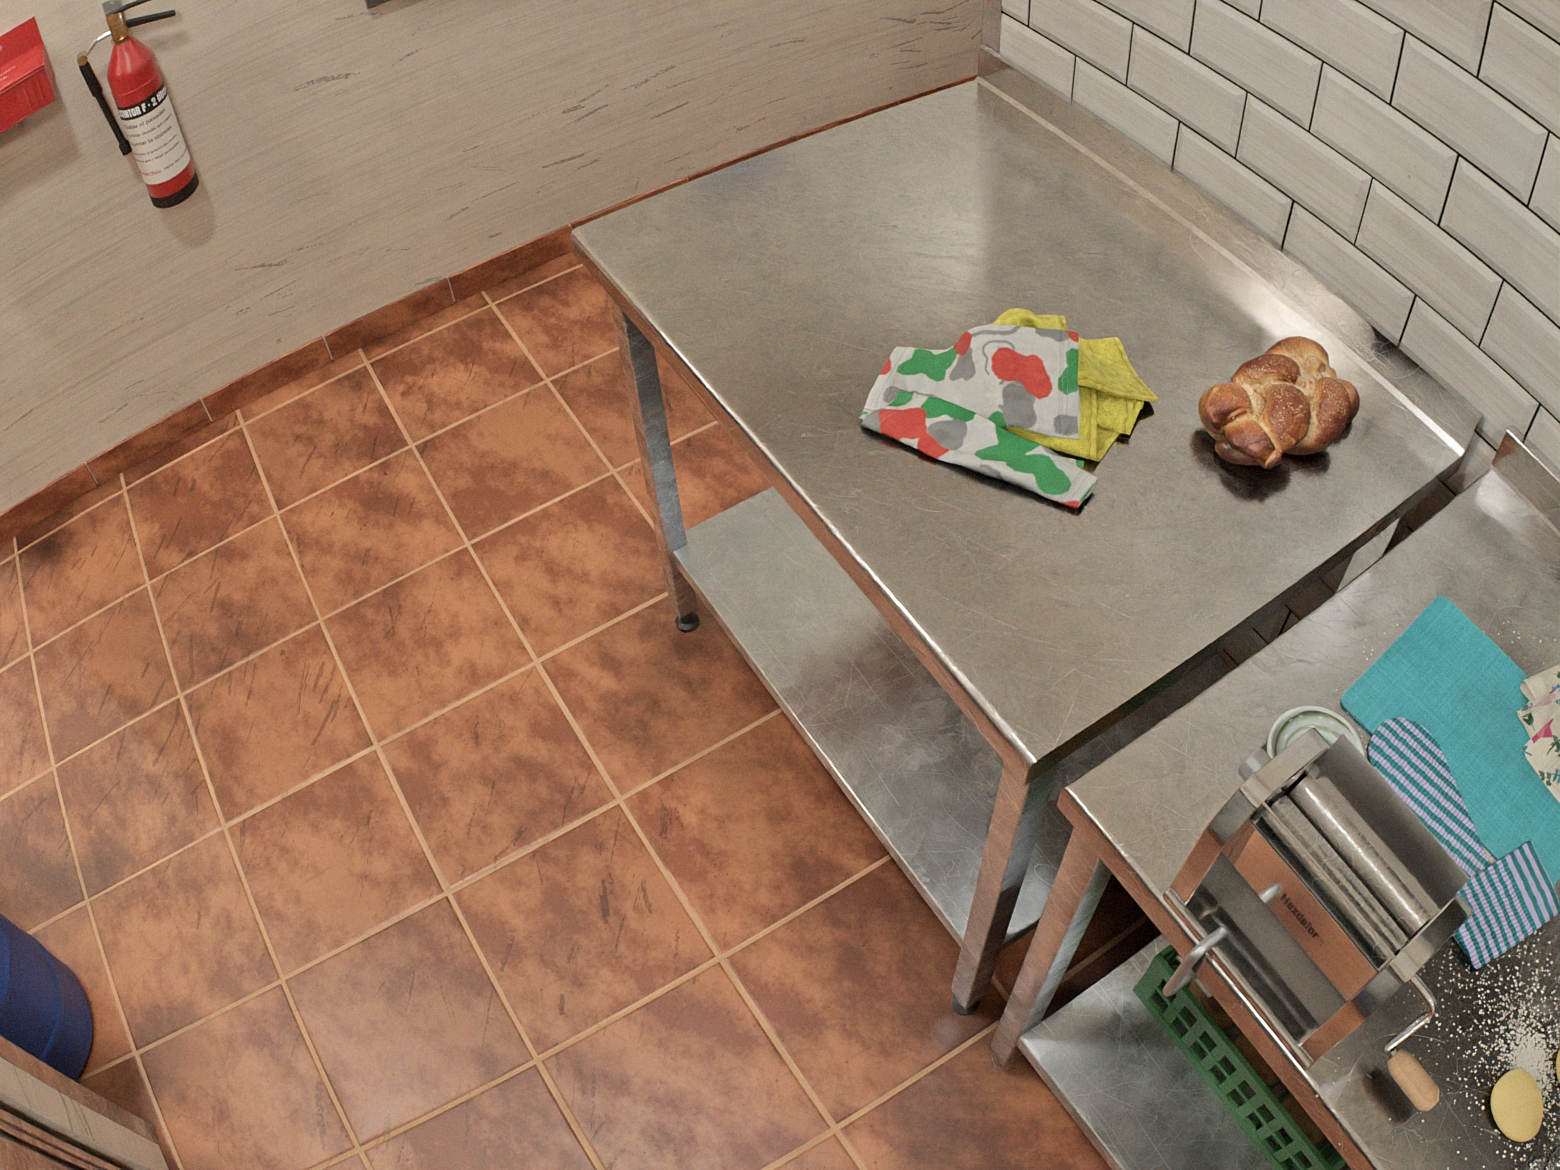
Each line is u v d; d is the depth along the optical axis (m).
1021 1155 1.633
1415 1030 0.767
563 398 2.630
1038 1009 1.462
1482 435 1.230
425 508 2.459
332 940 1.892
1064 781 1.752
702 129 2.910
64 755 2.126
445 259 2.763
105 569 2.416
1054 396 1.274
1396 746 1.004
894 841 1.712
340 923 1.911
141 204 2.194
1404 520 1.340
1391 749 1.003
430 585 2.336
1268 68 1.257
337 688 2.200
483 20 2.373
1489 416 1.204
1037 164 1.605
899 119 1.686
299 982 1.845
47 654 2.282
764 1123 1.691
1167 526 1.207
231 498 2.516
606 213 2.924
